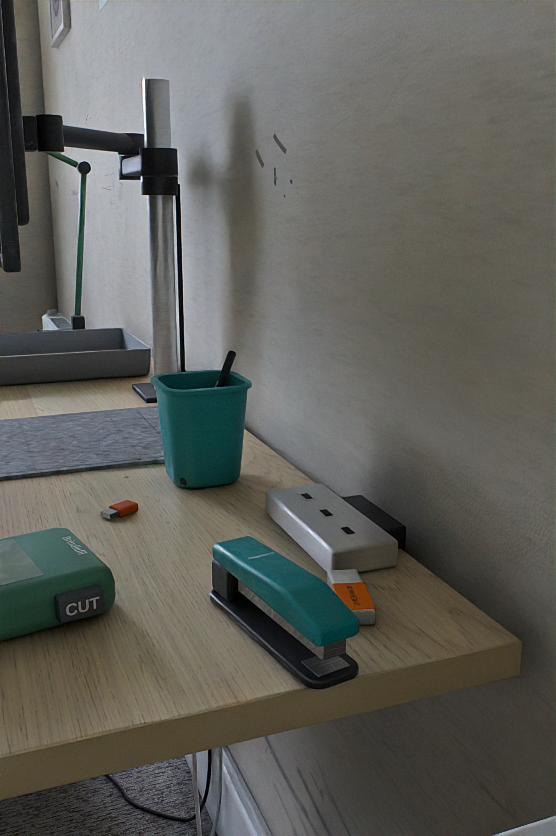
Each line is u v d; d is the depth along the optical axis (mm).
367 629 521
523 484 528
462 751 628
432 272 607
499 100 516
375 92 663
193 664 481
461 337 579
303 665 467
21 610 499
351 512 659
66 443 910
